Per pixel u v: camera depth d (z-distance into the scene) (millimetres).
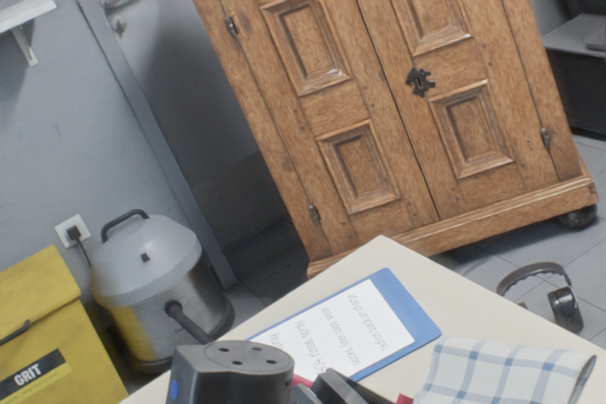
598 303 2354
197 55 3212
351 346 1226
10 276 2682
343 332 1263
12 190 2773
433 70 2488
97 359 2573
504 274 2628
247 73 2488
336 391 650
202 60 3224
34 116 2762
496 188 2632
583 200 2624
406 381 1124
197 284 2716
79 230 2883
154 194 2985
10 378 2464
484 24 2437
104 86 2844
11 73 2709
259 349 586
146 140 2939
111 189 2915
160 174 2982
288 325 1331
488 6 2418
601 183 2893
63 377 2536
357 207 2651
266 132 2558
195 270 2718
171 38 3158
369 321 1265
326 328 1288
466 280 1278
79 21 2772
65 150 2825
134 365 2767
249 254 3337
